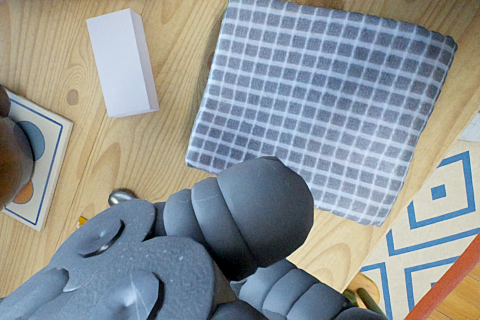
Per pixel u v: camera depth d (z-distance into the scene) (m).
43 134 0.310
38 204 0.330
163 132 0.295
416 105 0.187
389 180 0.199
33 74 0.309
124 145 0.306
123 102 0.274
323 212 0.280
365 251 0.280
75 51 0.295
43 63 0.304
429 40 0.177
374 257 1.041
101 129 0.307
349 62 0.187
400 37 0.178
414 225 0.992
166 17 0.271
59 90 0.307
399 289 1.048
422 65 0.180
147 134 0.299
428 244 0.997
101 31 0.264
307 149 0.204
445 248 0.989
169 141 0.296
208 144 0.212
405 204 0.265
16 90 0.317
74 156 0.320
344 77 0.189
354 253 0.283
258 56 0.204
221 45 0.208
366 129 0.193
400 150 0.193
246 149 0.212
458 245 0.979
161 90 0.286
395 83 0.185
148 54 0.280
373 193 0.199
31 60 0.306
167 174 0.304
